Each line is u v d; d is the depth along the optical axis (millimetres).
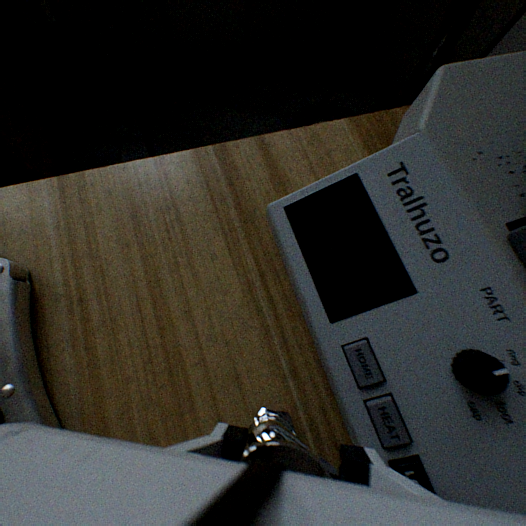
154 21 990
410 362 137
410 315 141
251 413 160
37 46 942
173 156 208
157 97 1151
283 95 1239
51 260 173
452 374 131
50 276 170
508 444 121
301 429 160
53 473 60
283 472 73
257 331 175
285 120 1195
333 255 156
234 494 51
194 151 211
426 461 129
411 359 137
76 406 151
